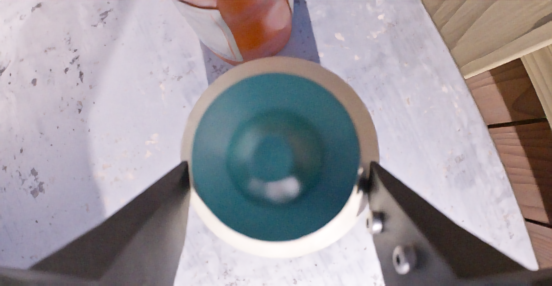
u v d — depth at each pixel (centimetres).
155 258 9.7
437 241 8.4
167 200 10.4
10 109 25.1
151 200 10.1
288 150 6.3
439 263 7.9
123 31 25.1
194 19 17.9
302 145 6.9
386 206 10.7
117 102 25.0
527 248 24.4
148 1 25.2
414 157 24.7
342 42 24.9
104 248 8.1
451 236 8.6
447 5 32.9
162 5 25.1
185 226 11.9
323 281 24.5
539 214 51.2
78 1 25.2
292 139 6.5
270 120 7.4
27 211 24.9
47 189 24.9
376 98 24.8
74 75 25.1
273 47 22.4
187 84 25.0
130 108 25.0
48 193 24.9
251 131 7.1
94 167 24.9
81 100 25.0
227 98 8.8
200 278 24.6
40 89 25.1
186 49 25.0
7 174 25.0
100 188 24.9
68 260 7.6
